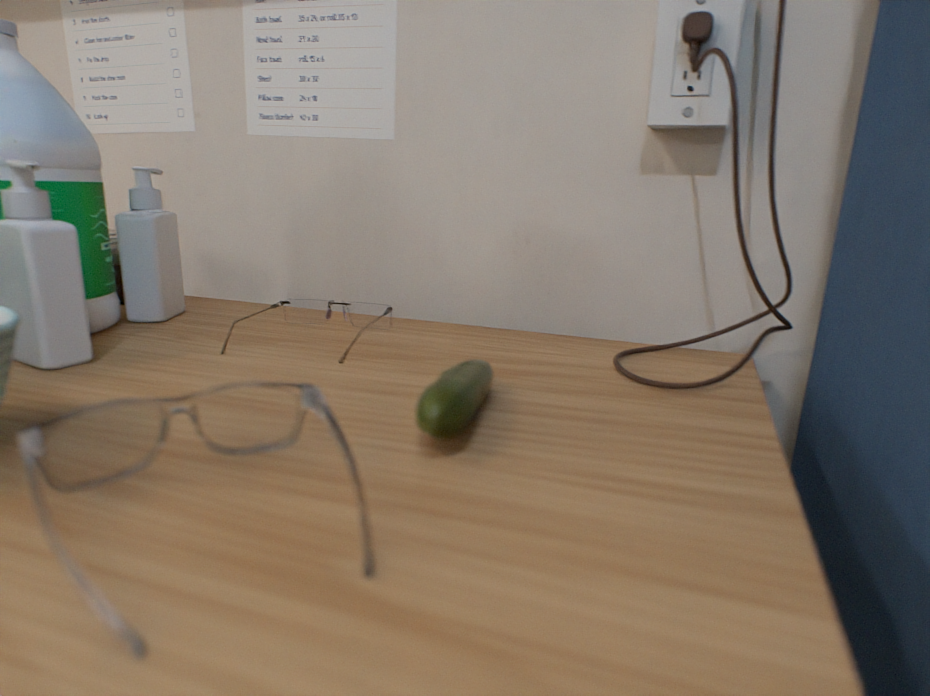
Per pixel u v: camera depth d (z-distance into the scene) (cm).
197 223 87.3
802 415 63.3
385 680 20.7
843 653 22.6
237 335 65.9
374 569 26.7
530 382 52.9
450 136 72.2
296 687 20.4
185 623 23.1
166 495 32.4
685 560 28.0
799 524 31.3
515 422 43.8
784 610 24.8
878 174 50.6
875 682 38.4
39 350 51.5
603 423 44.1
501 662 21.7
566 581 26.3
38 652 21.5
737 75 61.1
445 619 23.7
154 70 83.6
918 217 39.9
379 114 74.4
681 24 58.1
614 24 63.7
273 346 62.0
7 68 57.3
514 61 67.8
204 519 30.2
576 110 66.9
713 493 34.3
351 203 78.5
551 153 68.8
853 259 54.3
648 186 66.3
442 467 36.5
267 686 20.4
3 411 43.1
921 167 40.5
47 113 58.2
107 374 51.8
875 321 46.5
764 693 20.7
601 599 25.2
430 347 63.3
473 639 22.7
